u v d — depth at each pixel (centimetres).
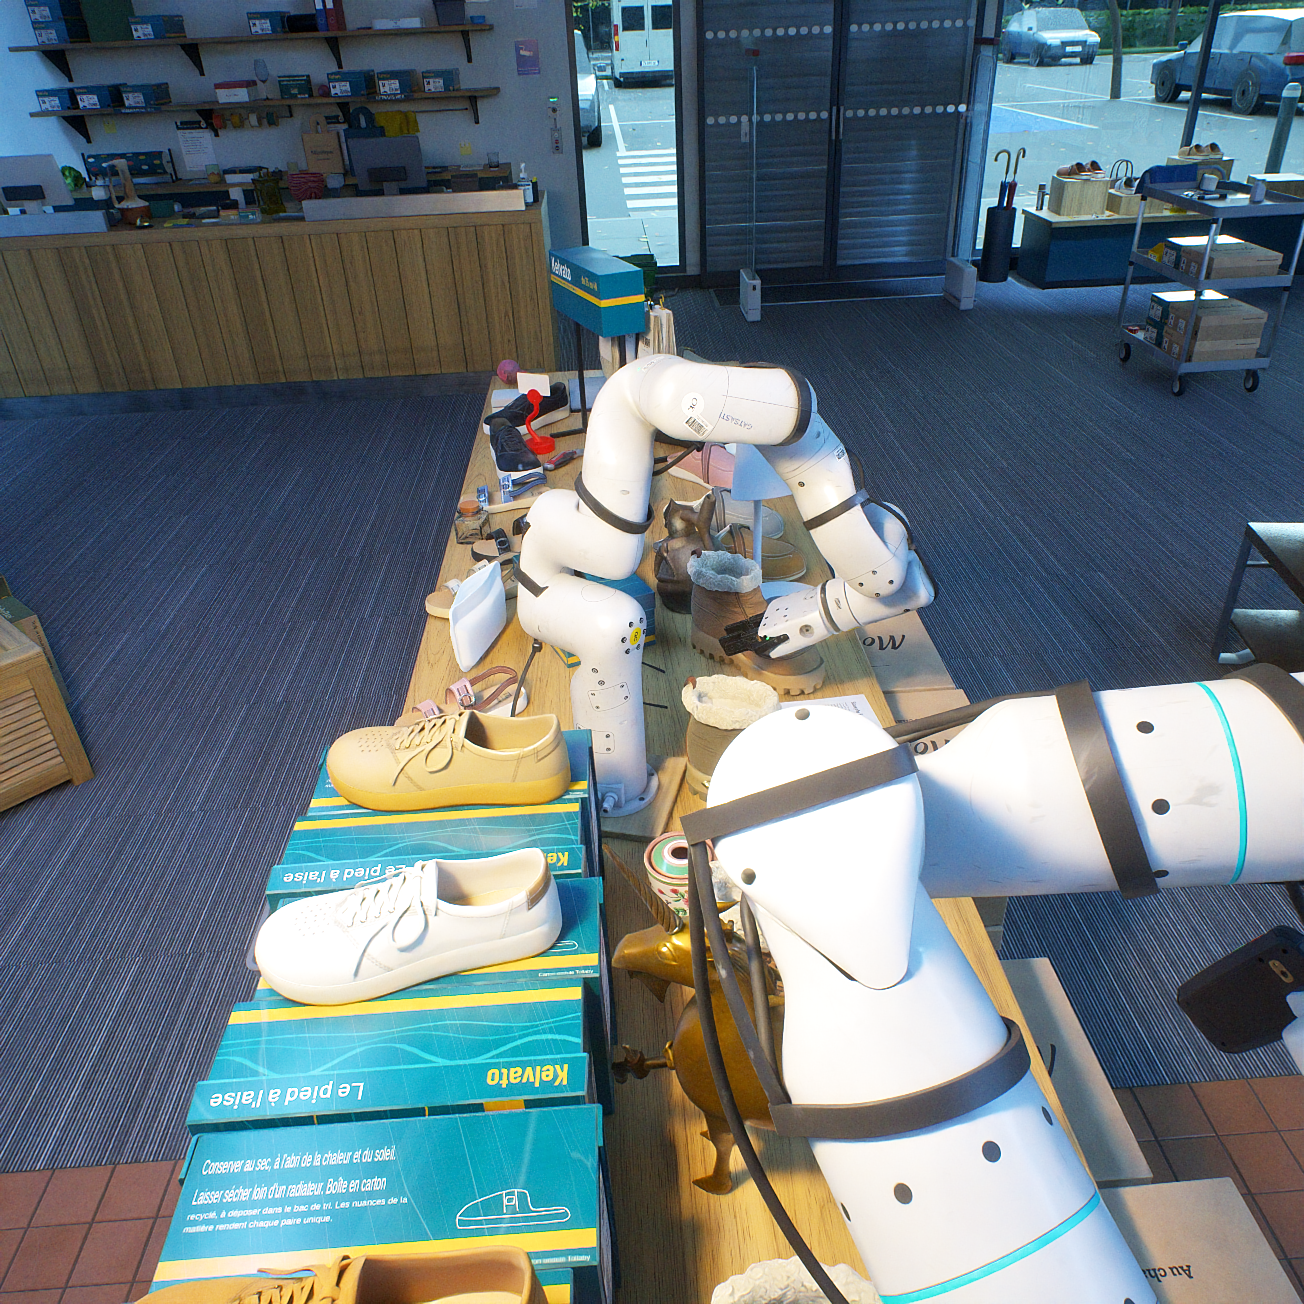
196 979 223.9
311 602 369.0
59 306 531.9
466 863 93.5
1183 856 49.9
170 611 367.5
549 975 91.6
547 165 718.0
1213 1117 187.0
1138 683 305.0
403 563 392.7
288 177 554.8
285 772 285.0
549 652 179.7
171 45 668.7
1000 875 52.6
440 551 400.3
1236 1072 194.6
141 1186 184.1
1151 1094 191.4
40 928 238.6
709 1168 98.5
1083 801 50.0
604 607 126.5
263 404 564.9
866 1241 43.2
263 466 486.3
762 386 114.8
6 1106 199.0
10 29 659.3
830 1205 95.0
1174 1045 200.1
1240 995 78.5
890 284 746.4
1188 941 221.8
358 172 525.2
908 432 490.2
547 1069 82.9
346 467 480.8
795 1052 45.8
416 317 544.8
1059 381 545.7
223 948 231.1
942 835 53.8
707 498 178.8
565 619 128.4
